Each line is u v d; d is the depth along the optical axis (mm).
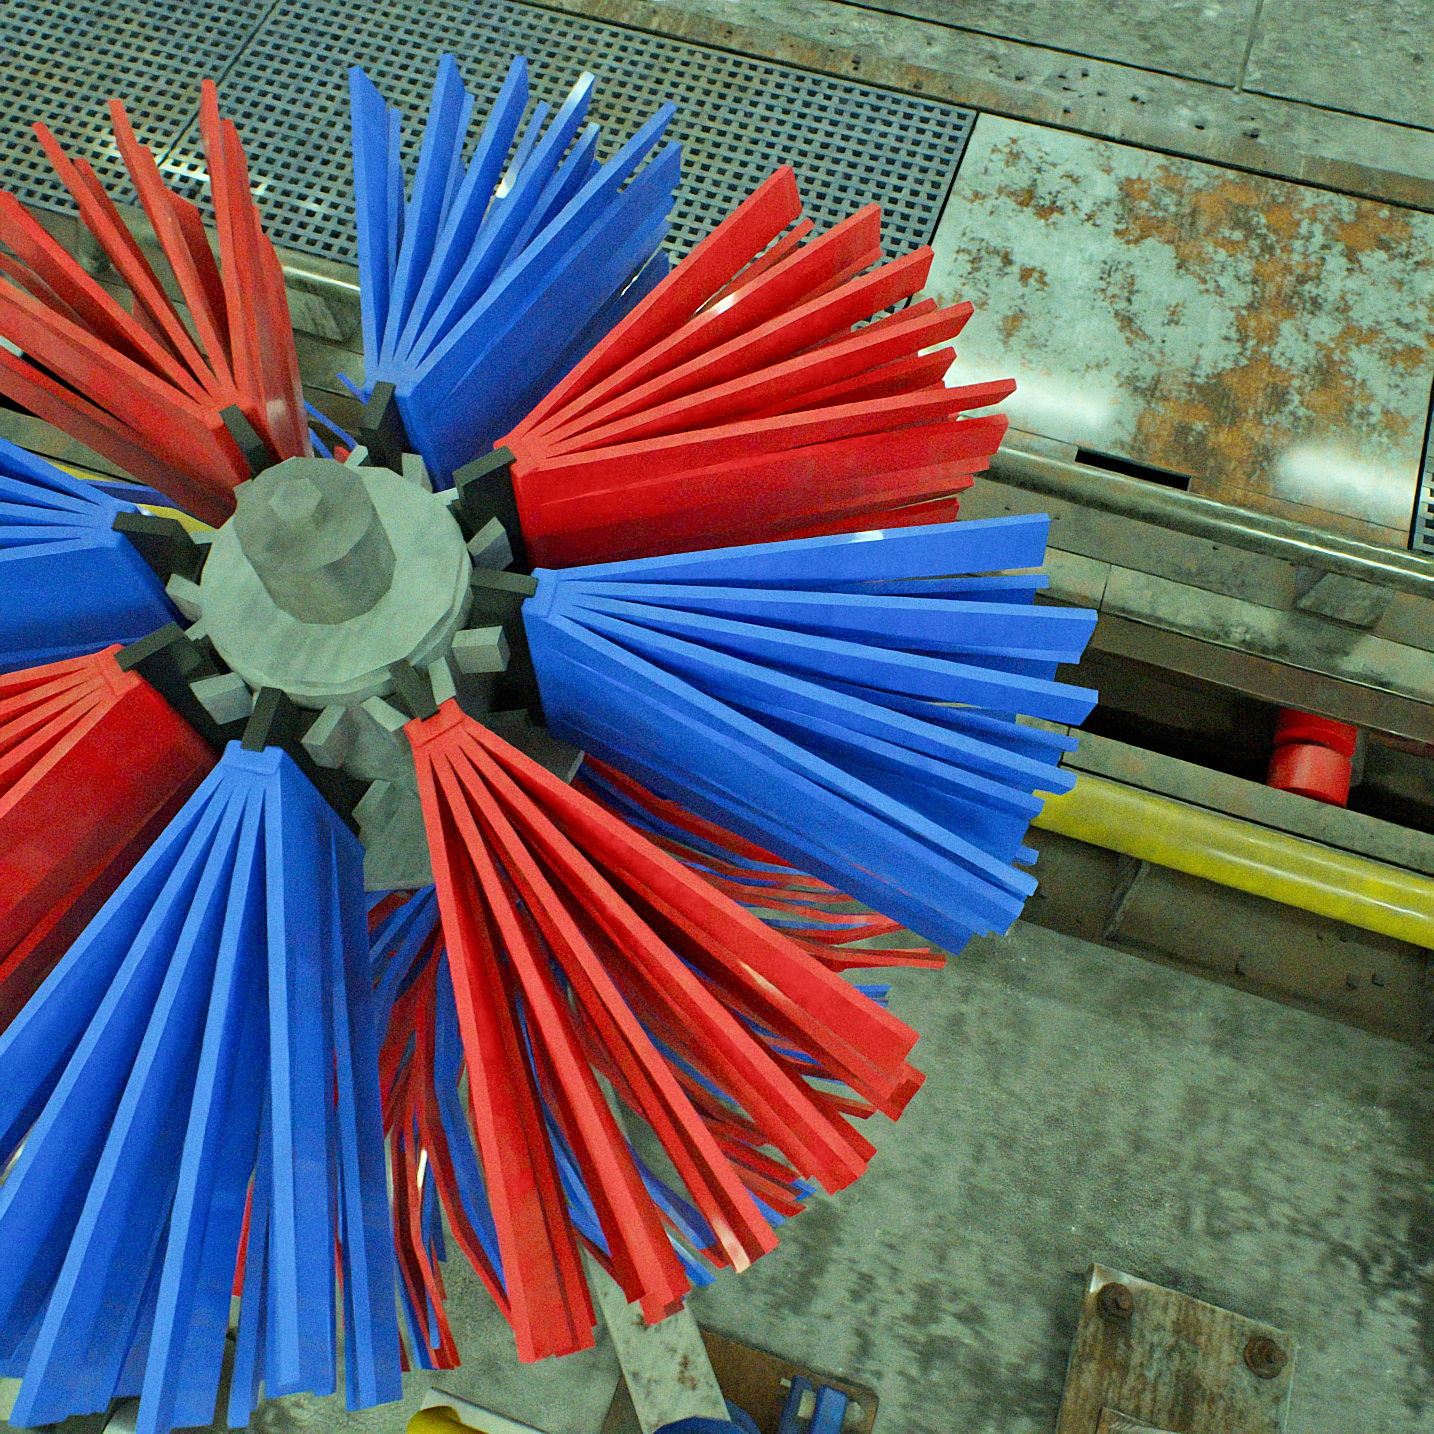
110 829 596
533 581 570
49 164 1731
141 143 1758
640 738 625
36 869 571
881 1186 1183
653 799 741
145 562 607
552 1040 496
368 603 576
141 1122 492
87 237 1565
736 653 585
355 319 1605
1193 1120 1207
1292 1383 1115
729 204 1698
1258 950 1310
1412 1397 1111
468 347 652
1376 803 1532
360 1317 529
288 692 570
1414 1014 1282
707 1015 504
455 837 553
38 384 730
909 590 615
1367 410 1551
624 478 626
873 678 582
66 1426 820
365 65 1810
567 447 608
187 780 623
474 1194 657
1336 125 1751
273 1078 488
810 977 509
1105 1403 1067
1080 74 1796
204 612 587
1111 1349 1084
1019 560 612
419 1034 687
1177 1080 1222
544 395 753
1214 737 1569
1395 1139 1199
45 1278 510
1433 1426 1102
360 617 579
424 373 627
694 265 661
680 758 621
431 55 1819
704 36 1830
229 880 531
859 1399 1100
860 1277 1151
